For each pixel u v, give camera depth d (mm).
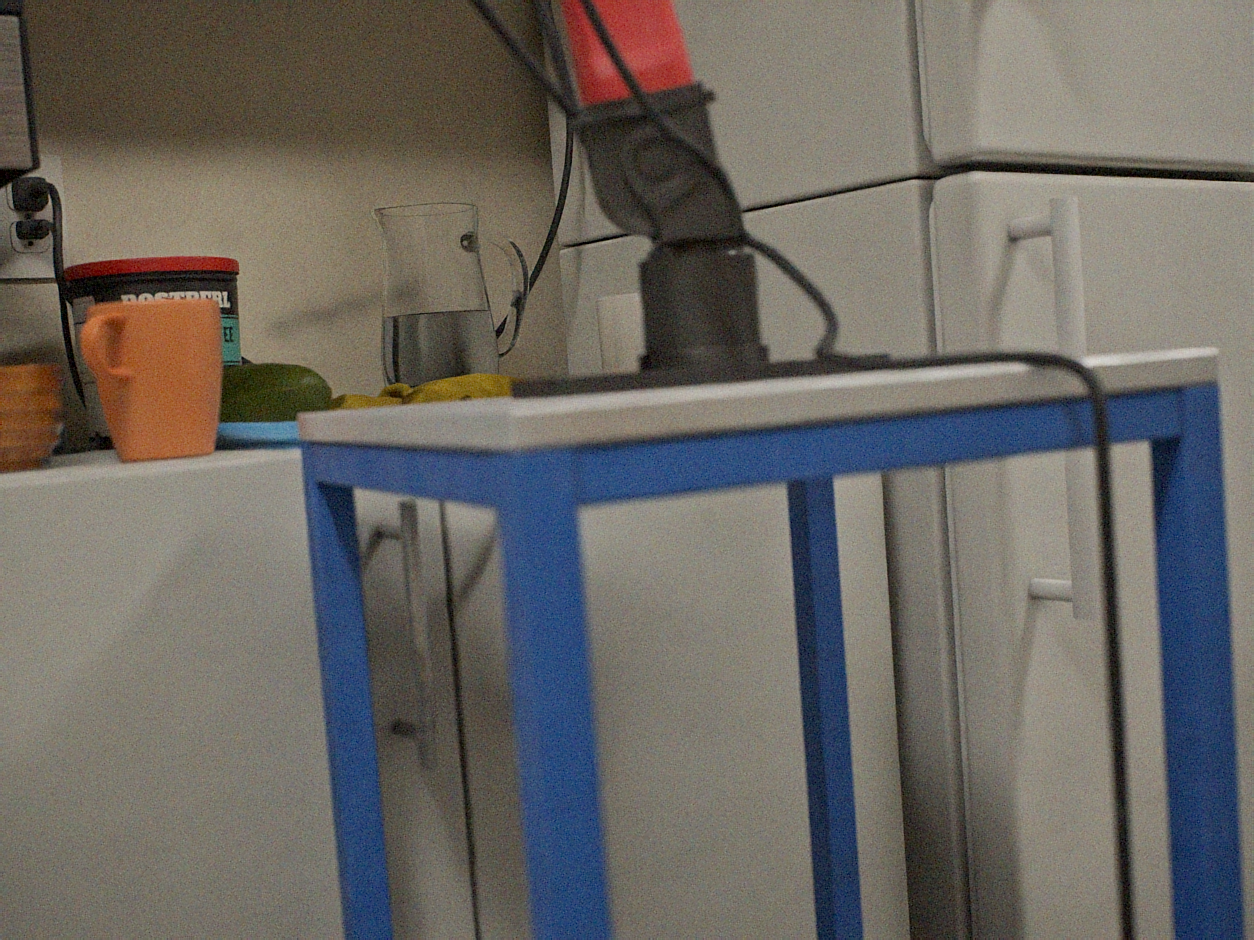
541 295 1697
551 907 544
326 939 906
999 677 1201
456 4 1626
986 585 1201
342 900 873
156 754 841
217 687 863
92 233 1386
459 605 963
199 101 1448
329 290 1535
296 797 893
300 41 1513
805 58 1308
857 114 1265
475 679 970
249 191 1481
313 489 841
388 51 1575
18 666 794
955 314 1200
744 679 1115
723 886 1103
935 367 650
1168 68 1333
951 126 1184
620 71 687
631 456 554
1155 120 1321
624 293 1556
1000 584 1195
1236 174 1437
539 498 537
